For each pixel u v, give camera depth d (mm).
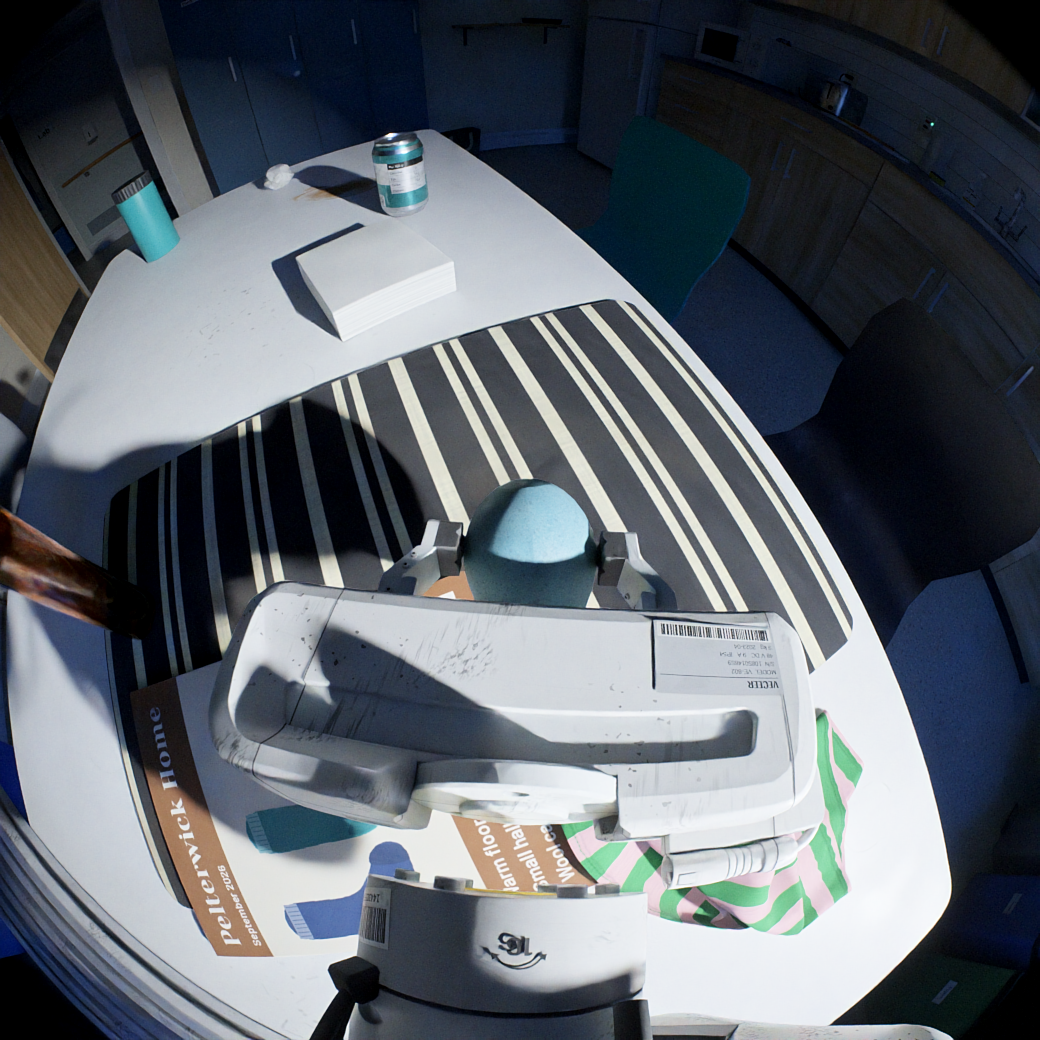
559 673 125
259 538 284
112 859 171
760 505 296
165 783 201
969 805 677
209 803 200
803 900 176
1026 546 766
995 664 875
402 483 302
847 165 879
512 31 1462
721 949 169
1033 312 500
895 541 540
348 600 141
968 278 690
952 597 997
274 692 115
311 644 128
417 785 99
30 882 108
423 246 378
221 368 365
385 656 127
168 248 507
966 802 686
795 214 1245
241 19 685
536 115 2120
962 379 353
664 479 304
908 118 697
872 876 175
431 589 265
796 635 133
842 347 1426
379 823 113
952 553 441
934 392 403
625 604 267
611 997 52
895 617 535
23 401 1259
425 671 124
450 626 136
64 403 368
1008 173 430
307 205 523
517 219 468
